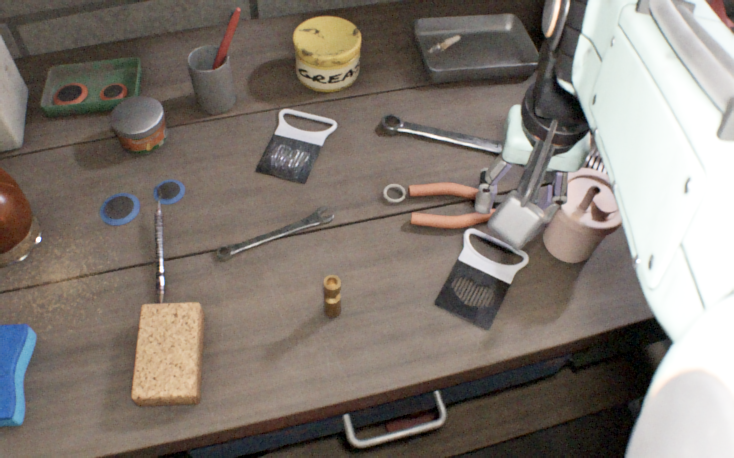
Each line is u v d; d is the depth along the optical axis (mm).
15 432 541
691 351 85
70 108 769
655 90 151
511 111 391
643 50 166
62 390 568
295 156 756
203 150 755
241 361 598
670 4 170
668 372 88
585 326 637
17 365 560
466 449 1171
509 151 388
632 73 171
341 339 617
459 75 835
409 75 854
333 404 579
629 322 642
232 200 712
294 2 935
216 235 683
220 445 648
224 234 684
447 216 696
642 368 1284
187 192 716
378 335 622
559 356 720
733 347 74
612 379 1267
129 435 548
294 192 723
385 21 925
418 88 839
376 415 708
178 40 878
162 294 628
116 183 719
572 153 378
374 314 635
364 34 903
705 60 134
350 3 966
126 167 734
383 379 594
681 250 122
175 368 560
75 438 542
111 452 538
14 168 726
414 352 612
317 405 576
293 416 576
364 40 895
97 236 674
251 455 1024
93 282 640
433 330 628
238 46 875
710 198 113
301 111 802
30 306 618
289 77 840
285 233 684
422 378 597
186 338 578
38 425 547
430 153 770
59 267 648
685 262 119
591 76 218
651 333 763
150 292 637
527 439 1402
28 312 614
